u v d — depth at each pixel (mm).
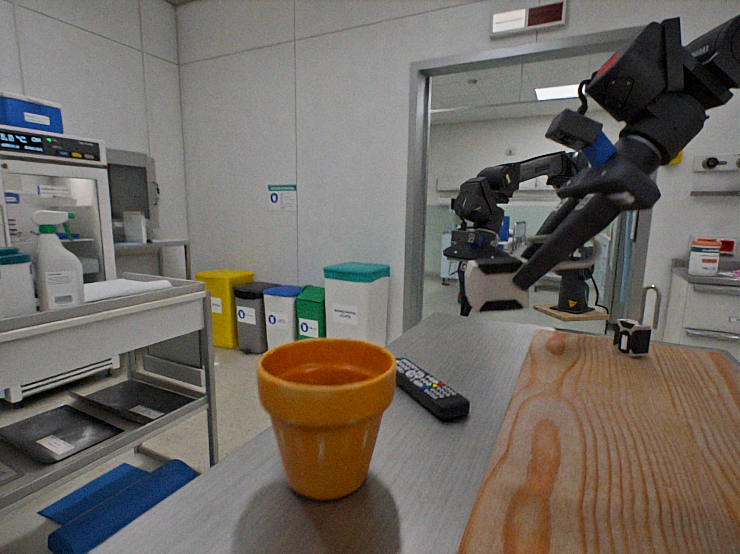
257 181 3515
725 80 388
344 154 3097
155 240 3457
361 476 407
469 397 622
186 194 3933
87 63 3064
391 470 443
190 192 3905
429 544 346
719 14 2034
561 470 444
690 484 424
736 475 440
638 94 397
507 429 527
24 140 2207
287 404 356
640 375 711
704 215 2171
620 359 788
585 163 1004
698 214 2182
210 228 3851
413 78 2769
